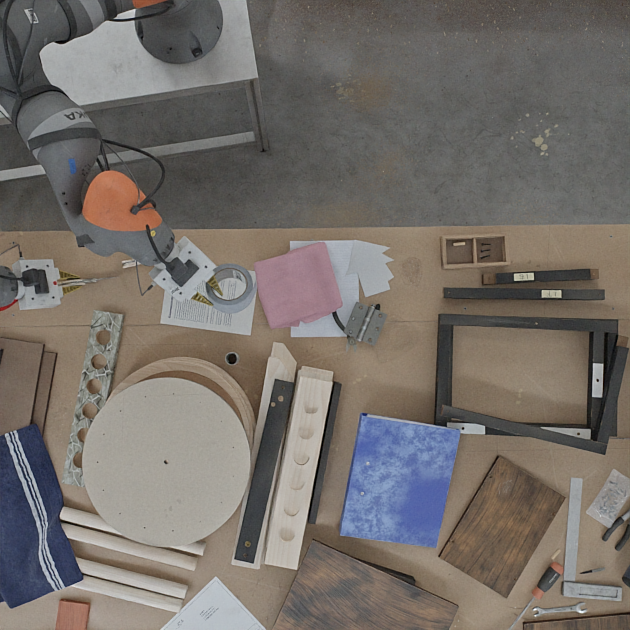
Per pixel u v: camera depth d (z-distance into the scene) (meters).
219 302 1.509
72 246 1.729
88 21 1.373
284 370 1.644
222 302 1.509
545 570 1.693
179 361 1.644
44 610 1.684
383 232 1.733
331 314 1.722
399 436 1.632
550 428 1.656
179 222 2.458
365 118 2.479
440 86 2.485
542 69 2.490
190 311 1.721
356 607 1.637
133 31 1.808
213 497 1.560
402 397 1.713
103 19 1.408
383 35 2.494
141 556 1.665
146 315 1.721
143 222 1.325
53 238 1.730
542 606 1.689
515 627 1.686
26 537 1.688
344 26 2.495
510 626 1.679
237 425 1.568
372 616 1.636
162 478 1.562
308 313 1.696
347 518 1.657
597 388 1.661
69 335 1.718
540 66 2.490
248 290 1.523
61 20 1.322
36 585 1.665
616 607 1.689
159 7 1.605
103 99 1.799
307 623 1.635
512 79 2.487
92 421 1.683
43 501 1.692
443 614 1.637
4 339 1.693
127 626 1.683
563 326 1.669
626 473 1.705
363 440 1.629
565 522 1.699
